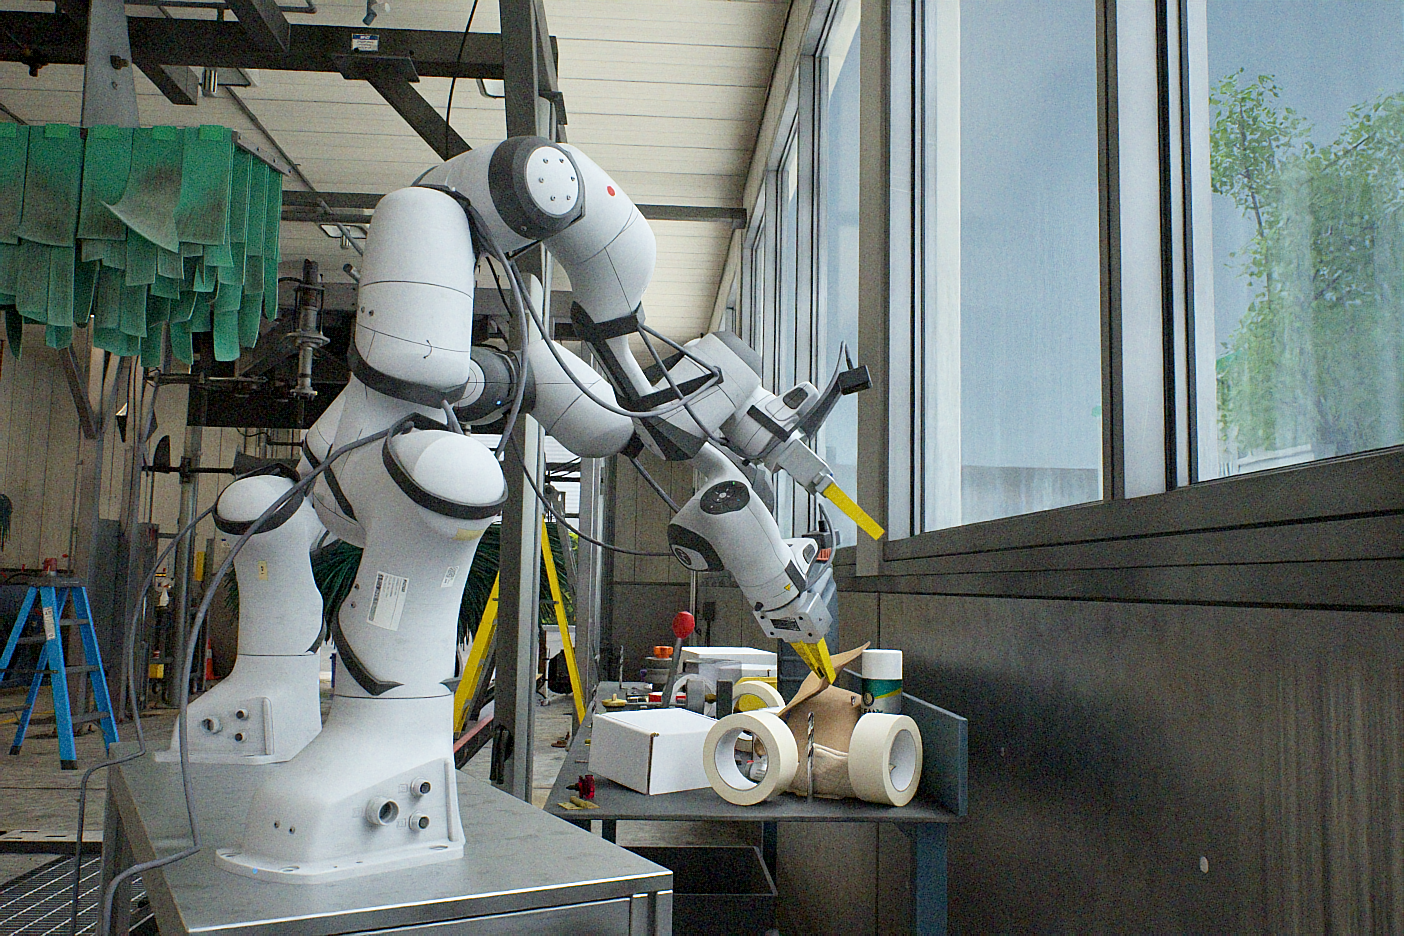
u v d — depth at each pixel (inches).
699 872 122.42
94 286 152.30
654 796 59.78
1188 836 45.13
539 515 169.29
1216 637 43.35
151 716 374.24
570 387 62.69
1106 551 53.24
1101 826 53.64
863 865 109.75
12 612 447.42
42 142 146.92
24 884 170.25
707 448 65.44
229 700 61.06
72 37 170.97
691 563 63.75
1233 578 42.06
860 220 118.46
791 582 62.30
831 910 127.00
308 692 62.70
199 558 462.01
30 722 352.85
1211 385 53.21
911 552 93.93
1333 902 35.61
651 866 39.89
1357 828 34.52
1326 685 36.29
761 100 227.30
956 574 79.48
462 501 39.83
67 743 271.14
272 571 61.35
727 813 55.71
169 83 183.65
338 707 41.50
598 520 389.20
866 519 58.42
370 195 263.20
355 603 41.42
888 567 100.79
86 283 152.28
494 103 231.30
